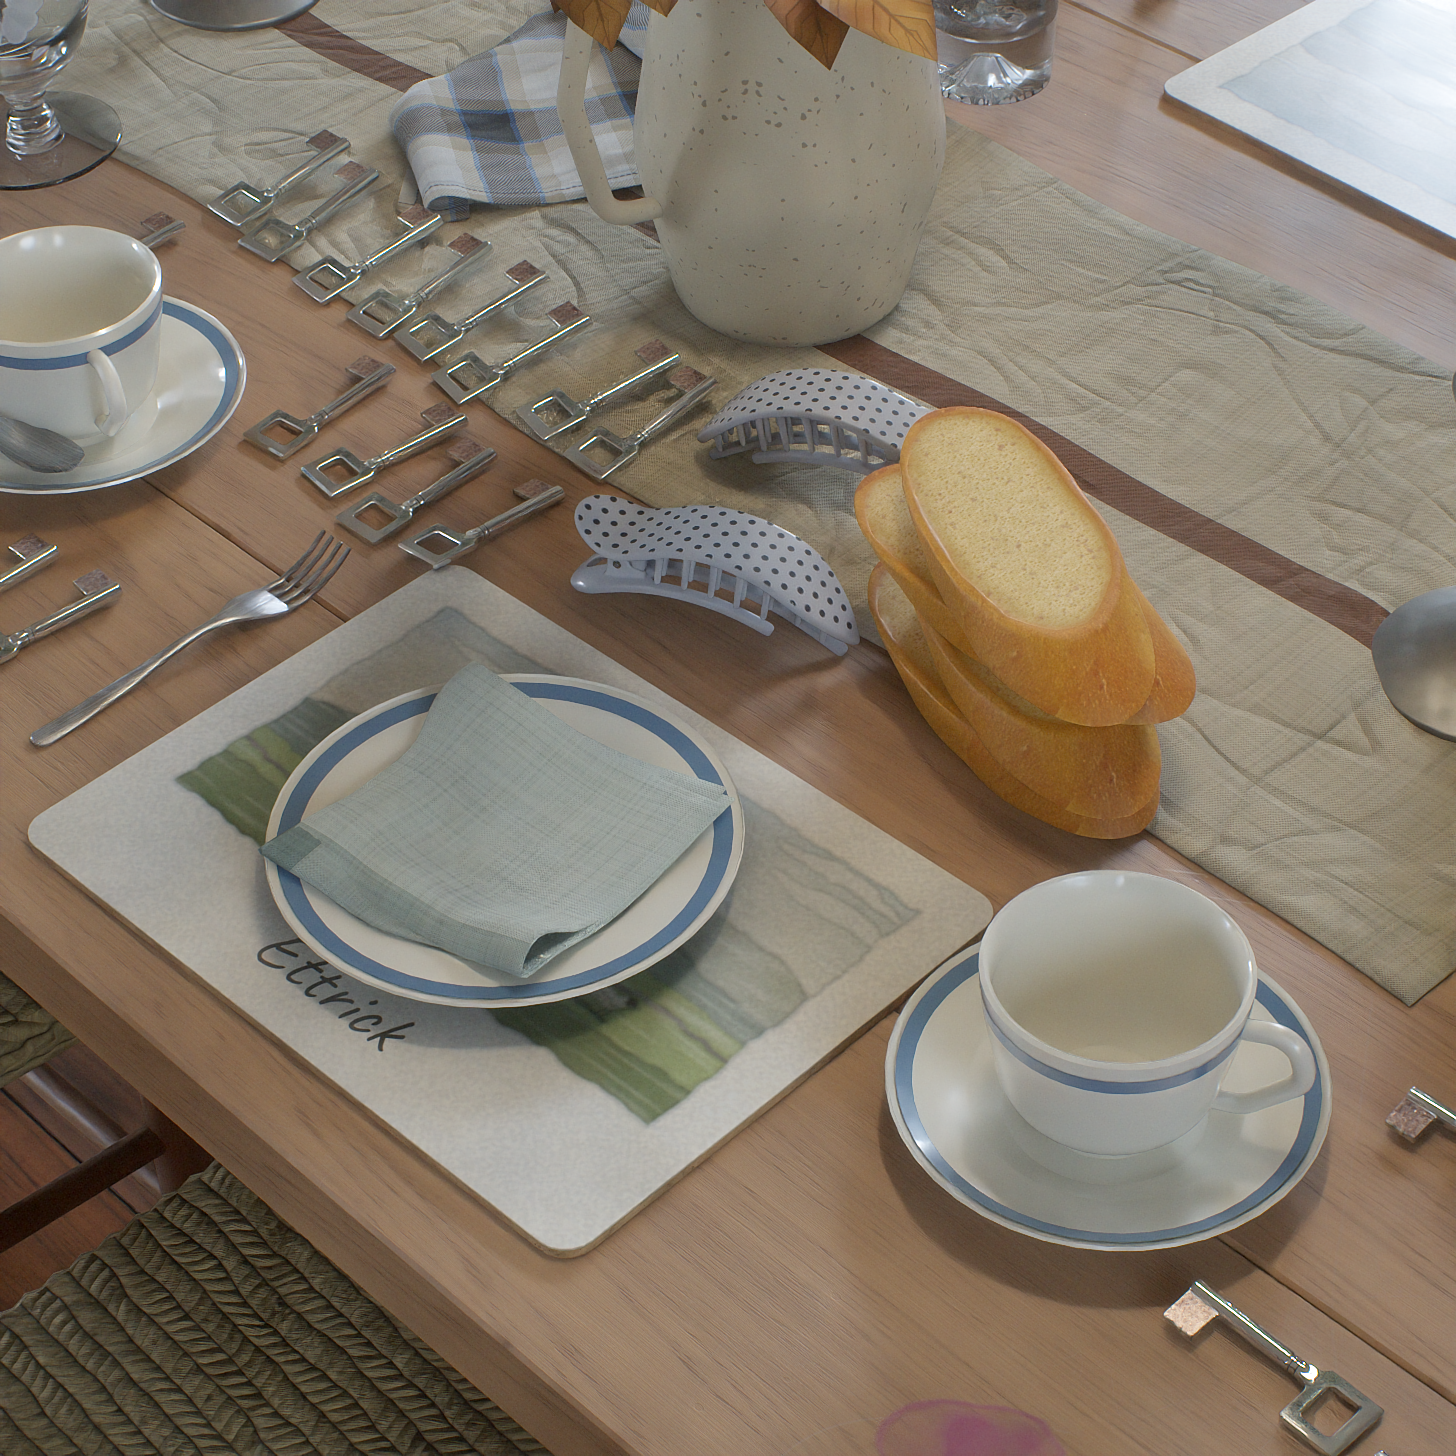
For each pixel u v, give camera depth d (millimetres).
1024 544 1174
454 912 1126
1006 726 1173
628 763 1185
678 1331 1020
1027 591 1157
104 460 1347
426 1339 1064
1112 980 1089
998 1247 1042
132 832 1186
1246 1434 986
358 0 1639
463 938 1116
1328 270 1448
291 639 1273
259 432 1368
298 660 1256
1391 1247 1038
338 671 1251
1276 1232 1044
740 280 1379
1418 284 1439
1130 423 1365
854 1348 1013
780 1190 1061
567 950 1120
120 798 1200
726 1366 1009
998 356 1402
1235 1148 1056
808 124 1323
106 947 1150
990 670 1158
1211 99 1548
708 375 1396
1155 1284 1029
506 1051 1102
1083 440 1356
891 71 1327
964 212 1485
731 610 1249
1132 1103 1016
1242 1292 1026
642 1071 1095
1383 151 1511
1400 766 1202
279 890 1140
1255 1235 1043
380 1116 1082
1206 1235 1018
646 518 1271
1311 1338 1012
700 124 1336
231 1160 1116
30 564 1300
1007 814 1191
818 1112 1086
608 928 1128
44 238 1366
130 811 1194
